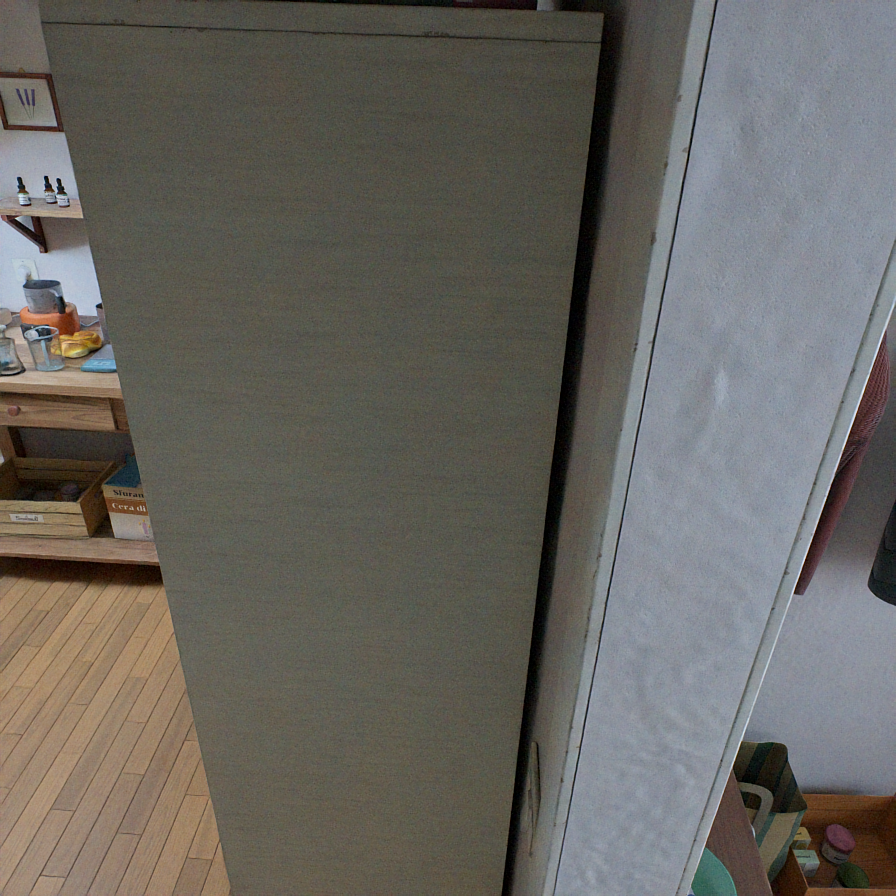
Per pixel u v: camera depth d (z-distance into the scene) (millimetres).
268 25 501
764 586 433
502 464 668
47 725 2139
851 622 1626
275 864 1017
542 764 747
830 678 1716
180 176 555
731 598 439
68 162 2409
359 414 650
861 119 306
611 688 483
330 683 827
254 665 819
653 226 333
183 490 703
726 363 364
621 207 473
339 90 519
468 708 835
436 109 522
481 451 662
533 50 500
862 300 344
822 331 353
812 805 1875
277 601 768
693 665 468
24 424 2251
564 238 562
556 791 551
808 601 1603
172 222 573
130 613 2559
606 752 515
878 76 297
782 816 1600
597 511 438
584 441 579
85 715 2175
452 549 721
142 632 2480
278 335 616
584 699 490
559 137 526
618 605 447
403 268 581
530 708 912
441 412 645
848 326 351
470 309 595
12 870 1770
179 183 558
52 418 2234
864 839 1905
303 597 764
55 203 2392
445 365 622
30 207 2334
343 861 1004
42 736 2106
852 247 332
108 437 2941
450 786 908
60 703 2210
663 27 333
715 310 350
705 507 407
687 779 525
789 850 1737
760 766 1812
